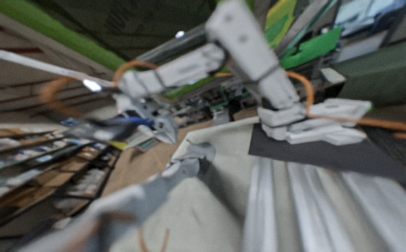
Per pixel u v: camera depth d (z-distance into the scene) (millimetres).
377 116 838
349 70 383
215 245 111
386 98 349
